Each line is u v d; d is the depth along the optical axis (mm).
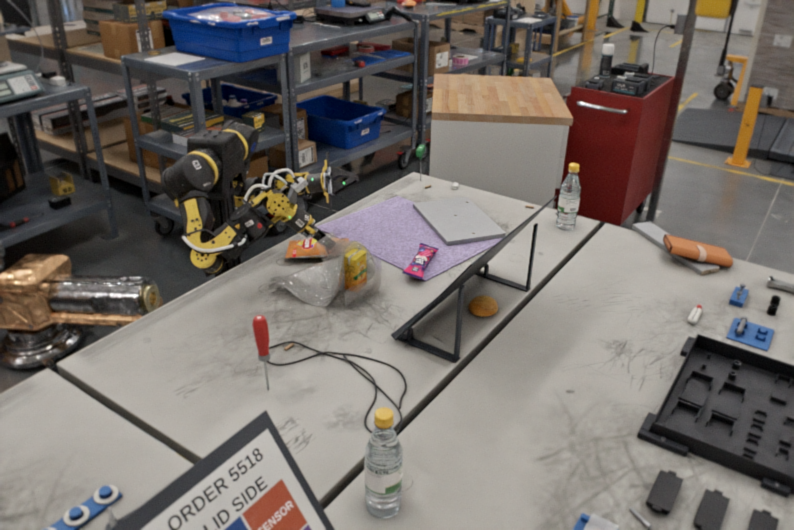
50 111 5083
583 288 1860
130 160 4514
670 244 1981
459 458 1290
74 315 2752
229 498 909
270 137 3691
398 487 1137
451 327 1682
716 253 1970
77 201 3803
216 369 1516
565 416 1399
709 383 1495
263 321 1348
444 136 3143
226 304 1755
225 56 3344
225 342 1607
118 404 1406
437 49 4844
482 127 3111
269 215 3929
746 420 1388
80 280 2740
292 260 1970
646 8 11363
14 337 2861
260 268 1925
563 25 9254
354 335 1644
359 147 4528
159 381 1474
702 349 1610
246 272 1903
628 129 3607
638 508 1186
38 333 2850
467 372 1524
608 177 3781
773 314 1748
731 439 1338
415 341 1618
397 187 2470
